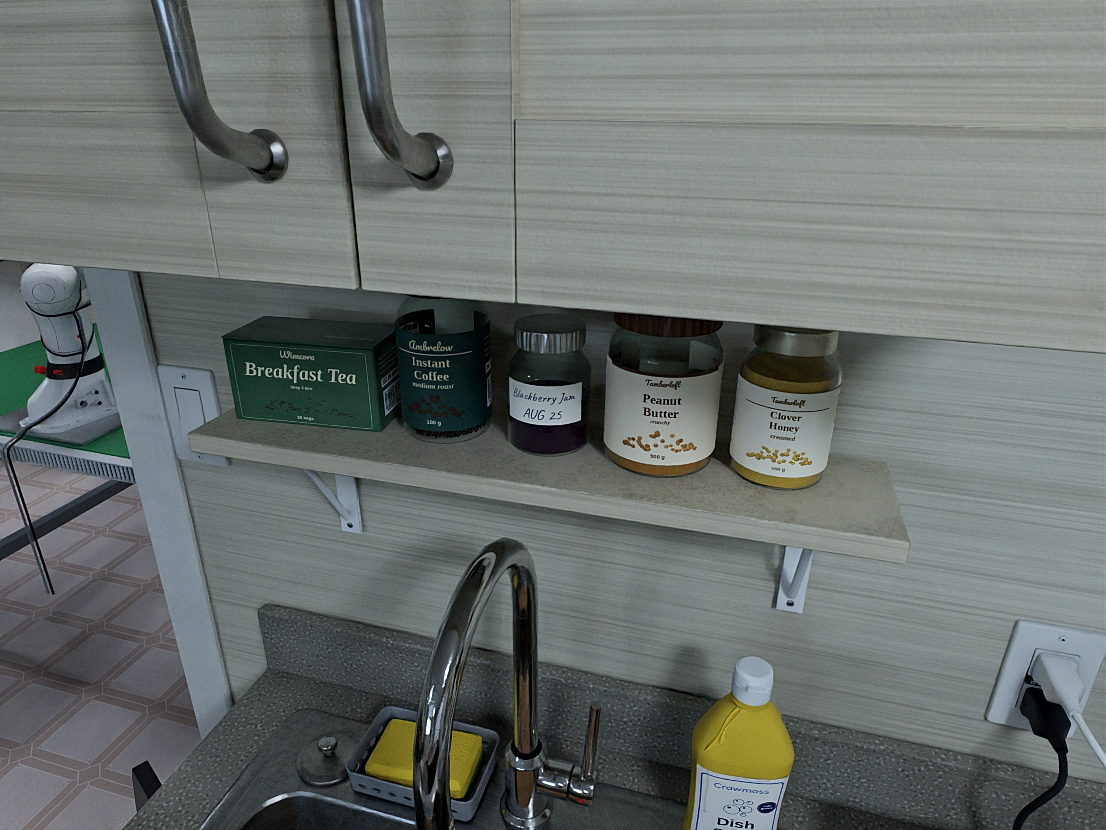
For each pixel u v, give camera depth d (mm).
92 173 323
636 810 716
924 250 241
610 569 717
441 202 282
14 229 348
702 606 704
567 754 780
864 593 650
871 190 239
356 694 856
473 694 808
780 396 488
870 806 712
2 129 328
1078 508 569
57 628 2292
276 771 754
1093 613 598
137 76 307
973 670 649
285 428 610
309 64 276
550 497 523
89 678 2096
